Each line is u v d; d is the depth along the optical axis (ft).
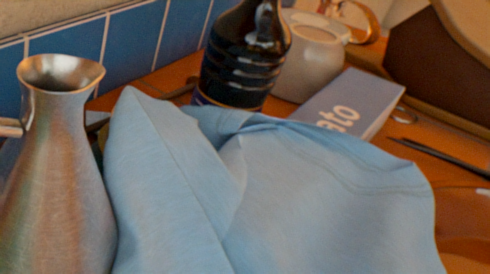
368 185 1.018
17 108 1.263
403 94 1.635
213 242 0.846
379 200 0.969
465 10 1.573
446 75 1.496
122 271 0.784
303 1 2.693
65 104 0.649
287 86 1.573
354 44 1.986
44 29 1.211
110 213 0.816
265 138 1.093
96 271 0.765
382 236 0.873
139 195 0.860
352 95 1.339
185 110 1.296
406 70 1.614
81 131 0.717
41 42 1.204
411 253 0.896
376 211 0.941
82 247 0.739
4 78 1.171
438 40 1.525
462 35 1.452
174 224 0.860
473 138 1.474
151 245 0.811
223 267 0.841
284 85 1.579
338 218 0.958
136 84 1.630
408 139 1.427
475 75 1.444
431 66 1.520
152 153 0.900
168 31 1.648
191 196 0.874
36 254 0.721
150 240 0.815
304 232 0.904
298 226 0.895
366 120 1.225
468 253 1.021
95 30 1.343
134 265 0.779
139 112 0.941
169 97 1.450
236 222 0.859
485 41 1.451
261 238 0.826
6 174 0.732
